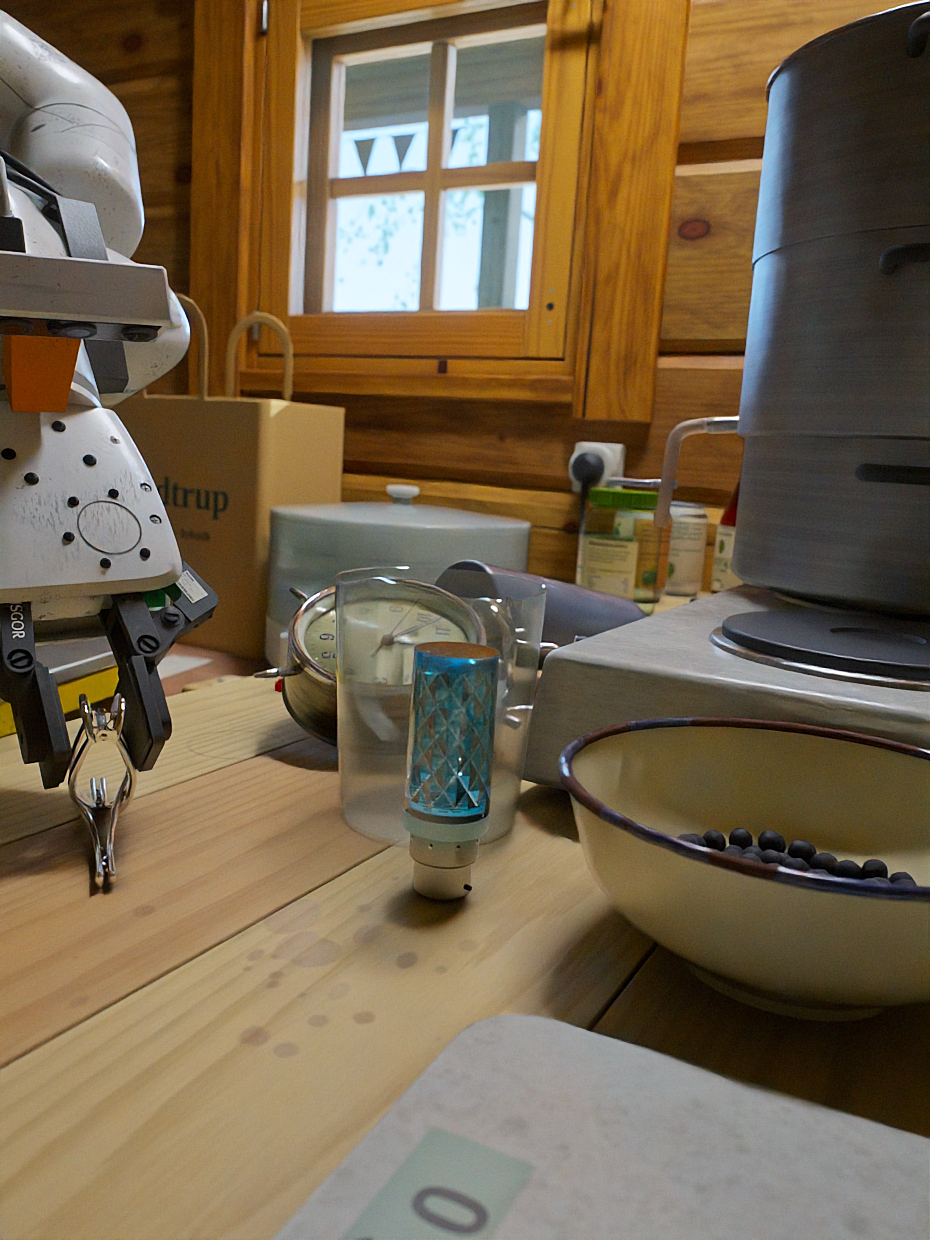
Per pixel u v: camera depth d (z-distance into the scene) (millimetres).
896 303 579
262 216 1626
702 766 410
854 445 608
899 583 599
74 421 455
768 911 268
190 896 366
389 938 344
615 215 1324
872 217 582
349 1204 198
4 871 376
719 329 1294
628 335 1335
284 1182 228
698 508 1260
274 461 1343
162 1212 217
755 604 675
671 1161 216
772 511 663
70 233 516
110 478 449
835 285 605
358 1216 195
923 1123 263
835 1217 203
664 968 335
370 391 1546
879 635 525
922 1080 282
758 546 678
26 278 385
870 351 591
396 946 339
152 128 1721
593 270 1348
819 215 611
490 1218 196
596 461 1331
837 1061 289
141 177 1745
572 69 1349
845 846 393
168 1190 223
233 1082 262
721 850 390
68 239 514
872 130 579
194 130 1650
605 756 385
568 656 469
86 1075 261
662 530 1177
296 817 449
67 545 422
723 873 270
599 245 1340
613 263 1333
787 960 272
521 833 447
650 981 326
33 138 653
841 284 602
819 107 609
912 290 573
